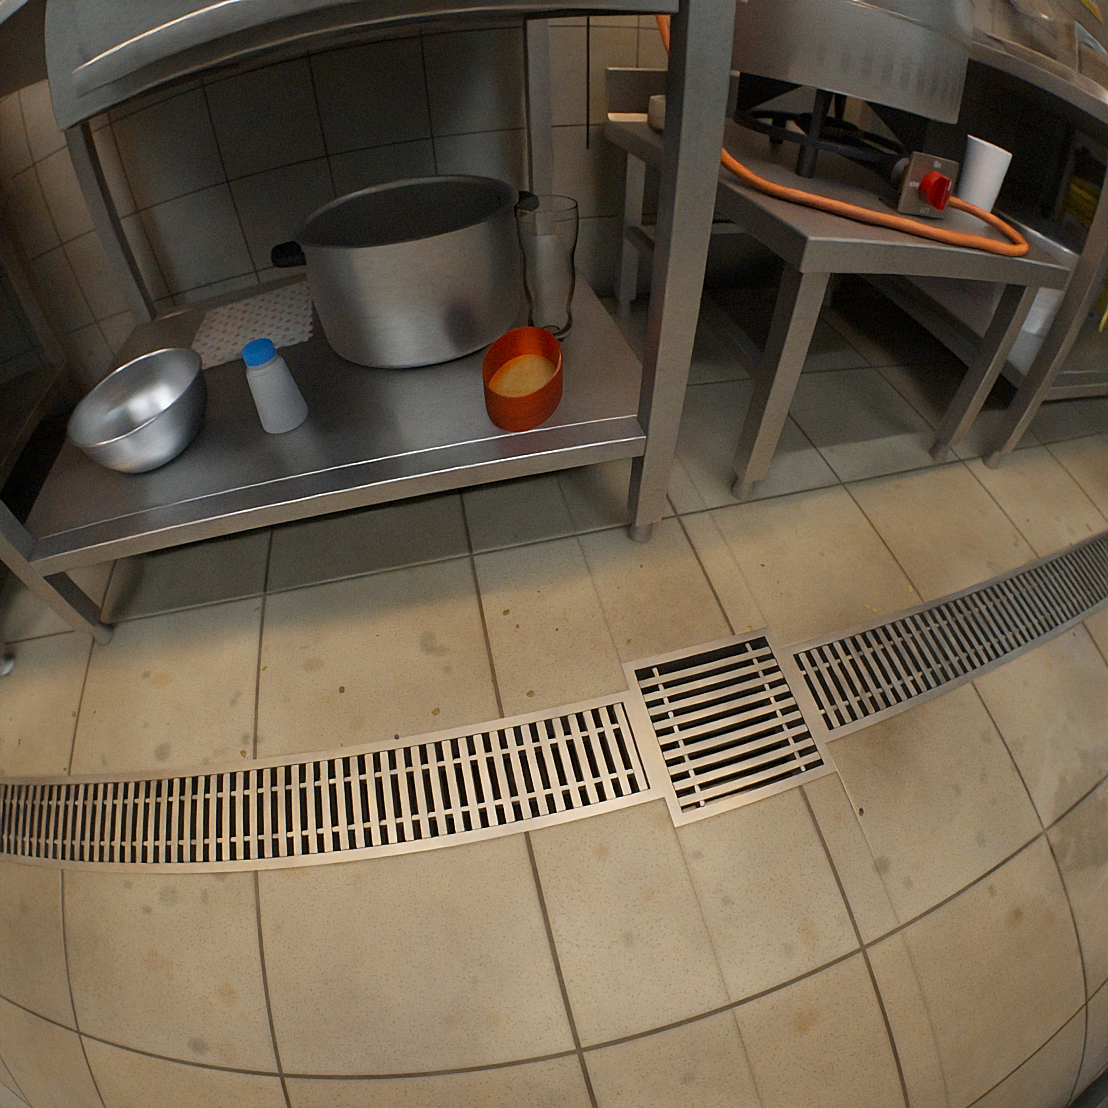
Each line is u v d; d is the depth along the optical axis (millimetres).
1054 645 615
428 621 687
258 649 662
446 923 463
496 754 578
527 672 640
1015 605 665
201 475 584
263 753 572
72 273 827
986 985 355
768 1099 327
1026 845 451
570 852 508
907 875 460
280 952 432
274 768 567
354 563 748
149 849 486
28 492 881
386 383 679
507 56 779
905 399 981
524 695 622
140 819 508
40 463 940
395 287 596
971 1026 326
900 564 723
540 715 606
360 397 662
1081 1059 181
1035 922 385
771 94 655
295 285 887
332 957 434
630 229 984
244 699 615
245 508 547
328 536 780
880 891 453
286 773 564
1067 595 670
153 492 569
